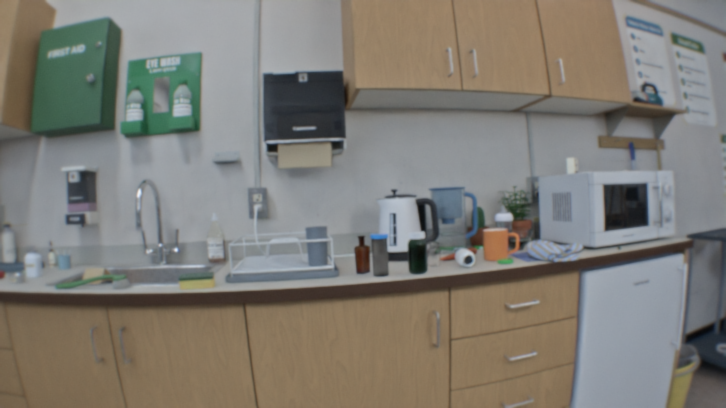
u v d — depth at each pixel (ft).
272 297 3.288
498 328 3.720
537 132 5.890
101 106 4.462
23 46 3.977
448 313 3.636
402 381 3.572
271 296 3.287
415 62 4.511
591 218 4.140
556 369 3.844
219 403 3.305
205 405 3.284
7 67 3.690
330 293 3.364
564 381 3.866
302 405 3.427
